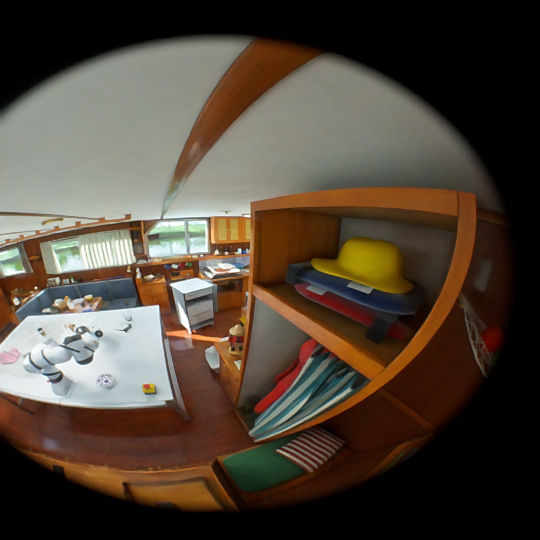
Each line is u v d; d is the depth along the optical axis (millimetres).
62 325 1251
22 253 1818
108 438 571
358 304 314
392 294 234
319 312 381
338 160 202
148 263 2737
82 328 880
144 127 123
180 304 2304
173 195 637
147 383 778
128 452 472
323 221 546
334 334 253
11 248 1701
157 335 1291
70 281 2460
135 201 700
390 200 125
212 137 167
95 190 376
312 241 561
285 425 423
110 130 109
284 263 552
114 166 236
